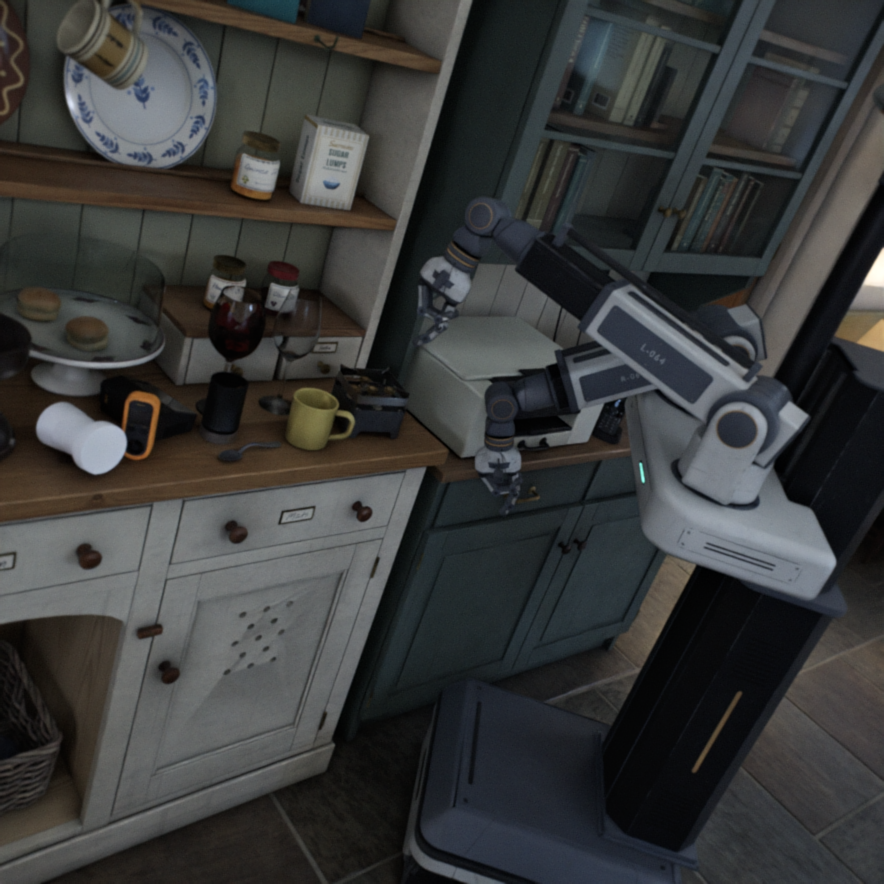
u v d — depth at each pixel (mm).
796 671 1782
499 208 1602
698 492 1512
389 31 1789
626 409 1925
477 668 2481
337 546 1830
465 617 2310
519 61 1718
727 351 1489
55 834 1805
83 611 1538
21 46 1443
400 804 2224
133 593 1582
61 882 1849
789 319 3539
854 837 2603
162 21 1553
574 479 2283
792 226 3503
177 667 1742
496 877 1916
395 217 1823
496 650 2495
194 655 1765
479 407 1964
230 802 2068
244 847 2015
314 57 1749
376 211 1828
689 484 1496
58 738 1799
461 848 1913
